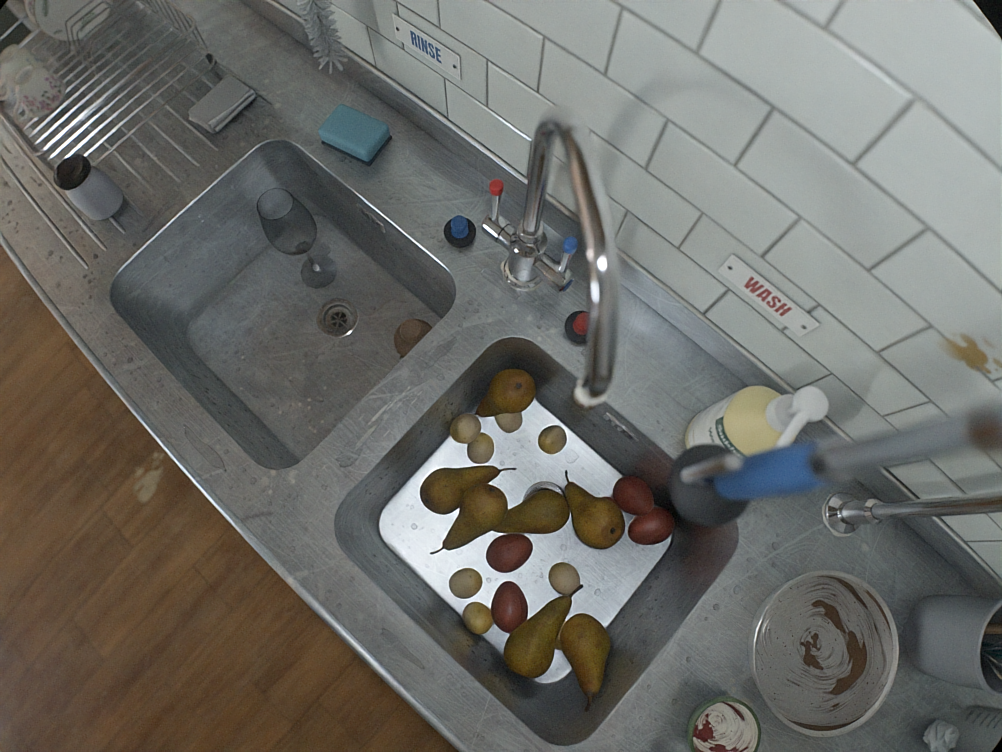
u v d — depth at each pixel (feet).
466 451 3.010
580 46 1.608
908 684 2.070
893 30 0.944
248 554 5.004
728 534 2.328
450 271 2.534
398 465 2.610
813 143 1.302
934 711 2.034
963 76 0.898
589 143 1.240
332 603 2.156
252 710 4.646
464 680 2.087
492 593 2.822
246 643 4.798
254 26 2.933
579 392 1.472
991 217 1.072
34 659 4.684
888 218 1.298
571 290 2.513
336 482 2.280
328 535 2.224
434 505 2.724
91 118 2.772
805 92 1.210
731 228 1.763
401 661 2.103
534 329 2.463
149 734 4.556
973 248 1.165
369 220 2.806
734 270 1.897
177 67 2.858
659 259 2.193
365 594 2.167
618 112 1.722
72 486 5.134
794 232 1.578
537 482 2.969
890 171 1.196
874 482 2.208
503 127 2.250
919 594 2.169
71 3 2.619
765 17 1.134
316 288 3.253
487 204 2.625
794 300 1.801
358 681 4.734
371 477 2.380
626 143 1.811
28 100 2.560
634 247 2.254
